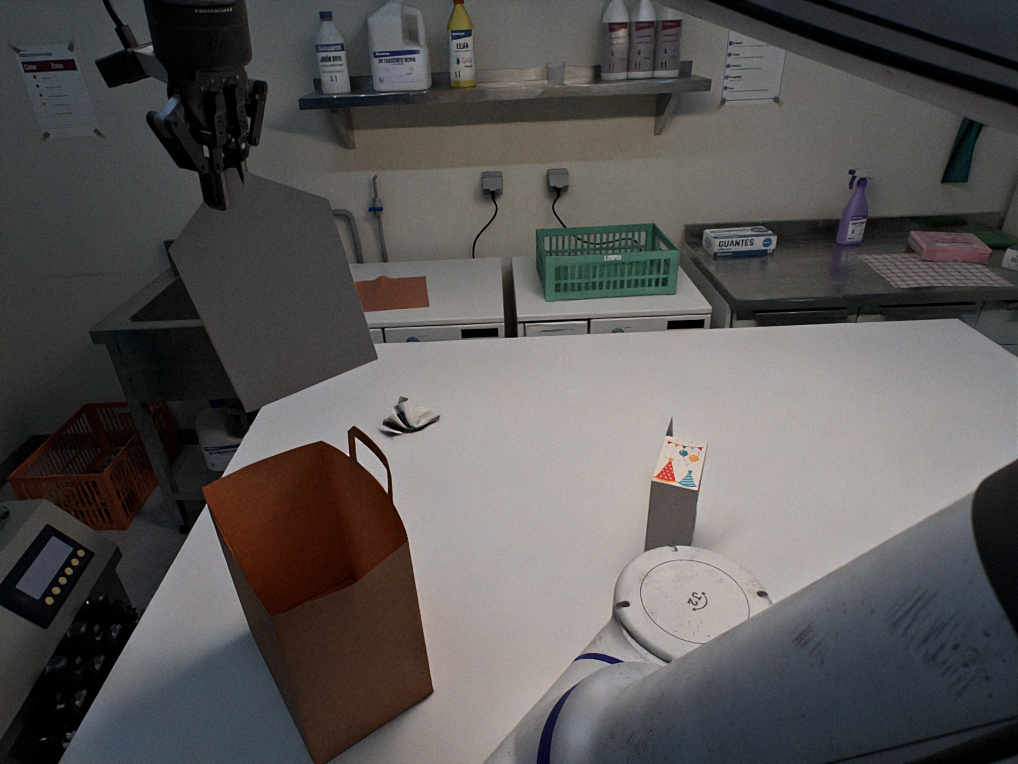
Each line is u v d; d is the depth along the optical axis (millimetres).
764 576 1011
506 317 2619
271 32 2102
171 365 2029
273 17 2080
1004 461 1234
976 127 2207
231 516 873
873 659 245
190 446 2889
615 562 1051
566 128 2260
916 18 269
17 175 2317
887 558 262
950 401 1426
